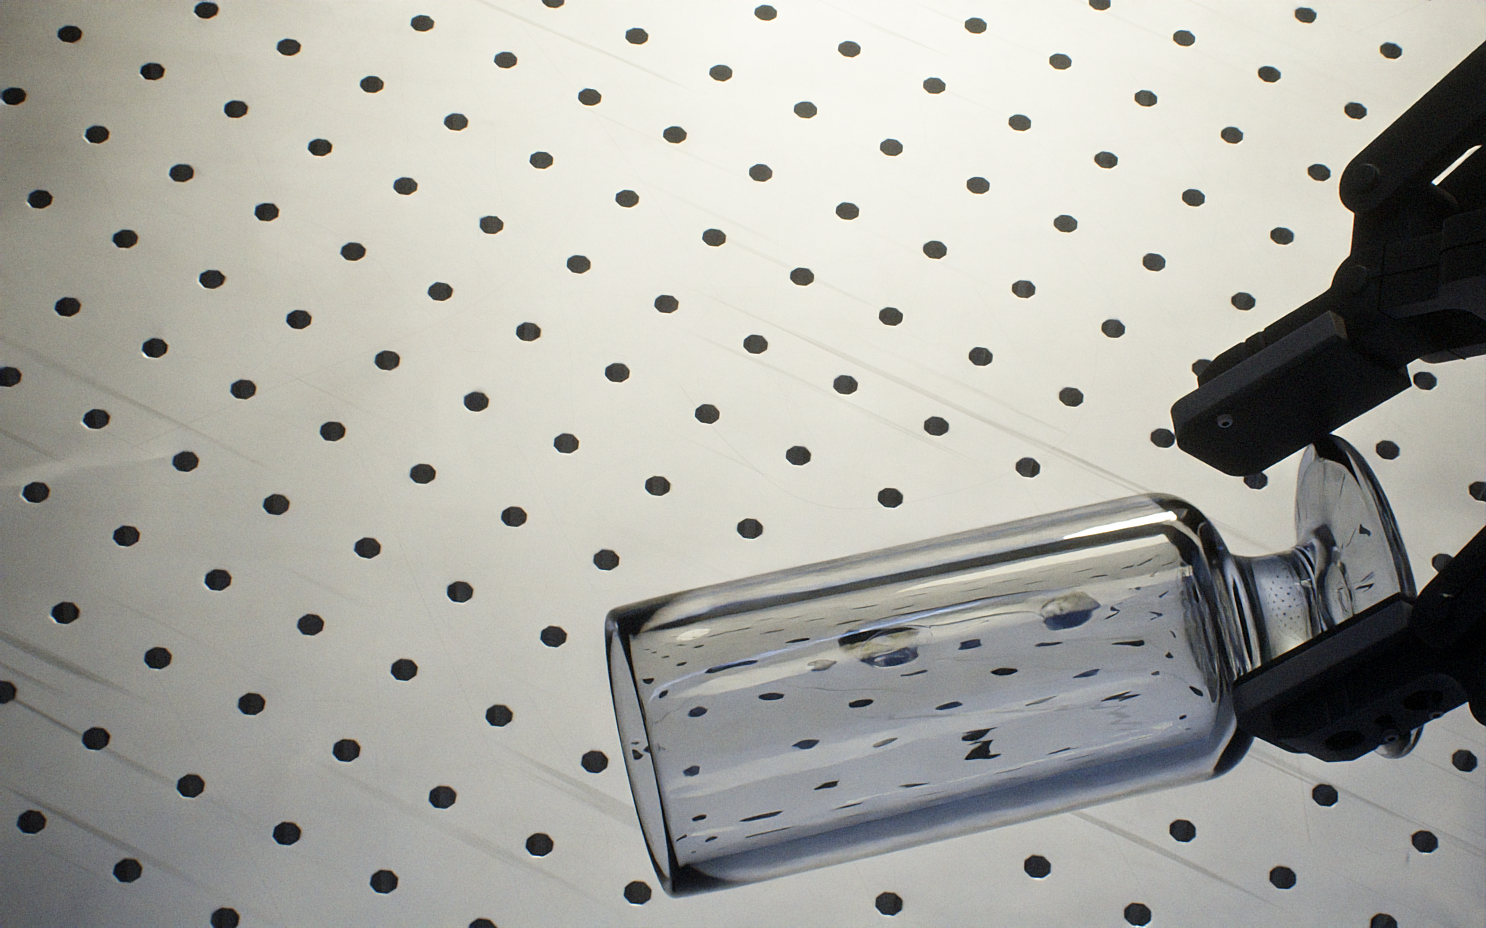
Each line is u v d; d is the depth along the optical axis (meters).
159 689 0.871
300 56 0.990
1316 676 0.624
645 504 0.914
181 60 0.986
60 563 0.889
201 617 0.883
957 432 0.936
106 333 0.930
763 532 0.913
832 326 0.952
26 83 0.976
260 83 0.983
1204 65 1.018
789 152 0.986
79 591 0.885
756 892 0.853
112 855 0.844
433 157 0.974
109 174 0.961
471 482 0.914
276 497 0.907
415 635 0.886
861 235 0.971
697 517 0.913
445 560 0.899
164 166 0.964
